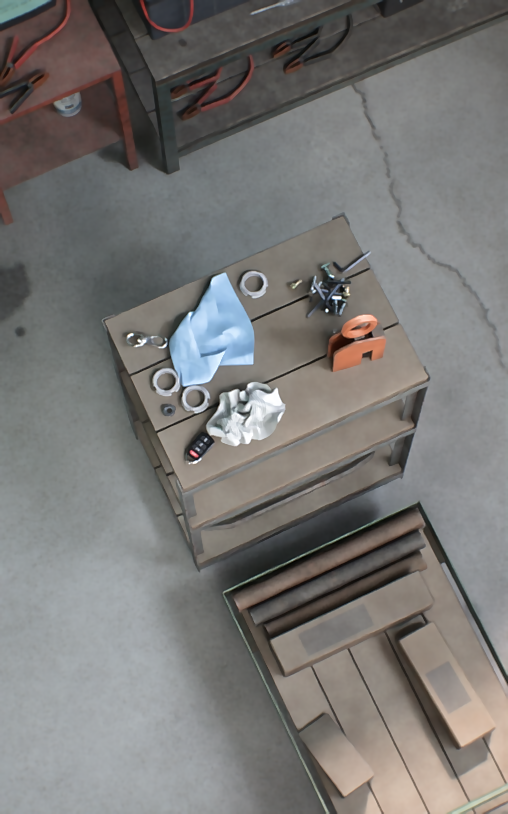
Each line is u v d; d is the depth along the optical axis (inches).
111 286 179.82
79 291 179.68
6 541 171.96
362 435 154.48
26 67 162.01
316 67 181.40
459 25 182.84
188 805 164.28
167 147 177.21
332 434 154.52
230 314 142.71
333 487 169.92
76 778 165.07
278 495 169.72
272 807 164.18
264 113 182.12
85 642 168.96
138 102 186.04
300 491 169.18
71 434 175.17
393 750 159.10
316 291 142.31
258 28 164.40
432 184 183.00
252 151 184.23
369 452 156.02
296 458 153.90
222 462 139.17
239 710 166.95
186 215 182.10
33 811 164.14
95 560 171.36
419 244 181.00
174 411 140.45
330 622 159.09
